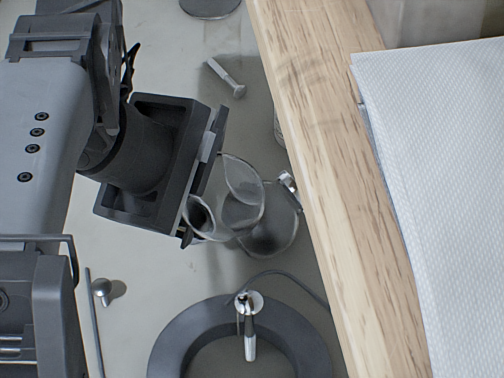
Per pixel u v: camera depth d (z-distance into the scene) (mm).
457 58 388
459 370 320
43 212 530
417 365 340
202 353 961
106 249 1025
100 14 745
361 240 368
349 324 350
